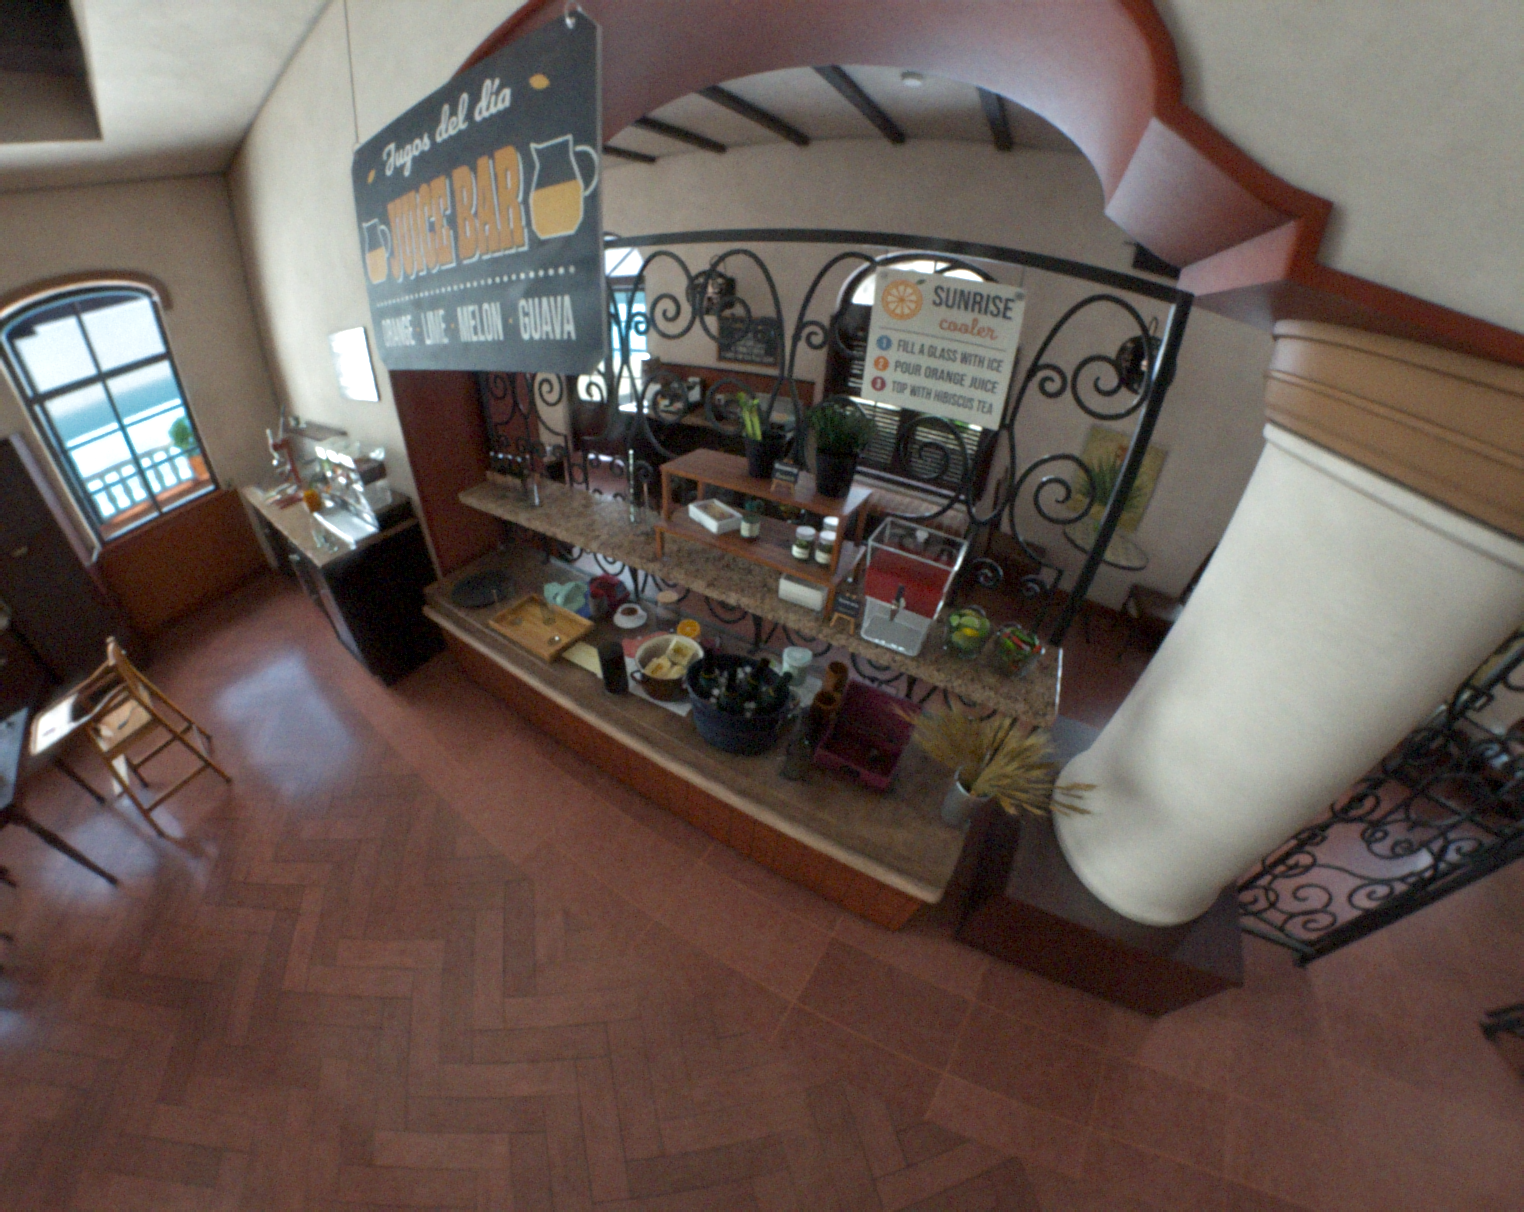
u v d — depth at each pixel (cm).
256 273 243.7
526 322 84.6
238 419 304.9
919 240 104.4
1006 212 241.7
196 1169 69.5
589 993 150.7
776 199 315.0
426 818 203.5
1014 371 297.1
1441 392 35.6
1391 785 187.1
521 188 67.7
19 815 98.3
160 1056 91.9
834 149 270.9
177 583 300.3
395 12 85.4
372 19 89.8
